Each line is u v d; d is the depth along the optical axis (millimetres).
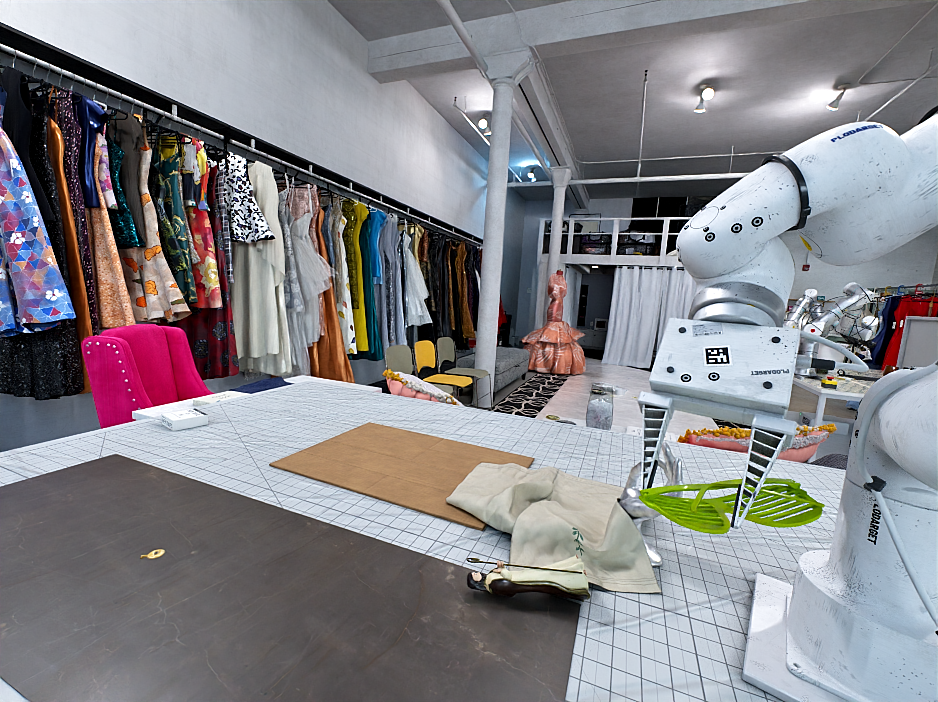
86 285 2150
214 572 461
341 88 4459
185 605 411
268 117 3641
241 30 3314
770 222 340
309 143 4119
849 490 370
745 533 612
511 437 977
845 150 314
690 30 3749
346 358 3935
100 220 2218
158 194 2488
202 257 2759
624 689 351
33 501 577
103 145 2209
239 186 2963
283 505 613
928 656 311
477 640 391
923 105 5377
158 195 2489
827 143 324
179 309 2376
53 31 2272
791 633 399
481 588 447
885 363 4764
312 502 627
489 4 4055
